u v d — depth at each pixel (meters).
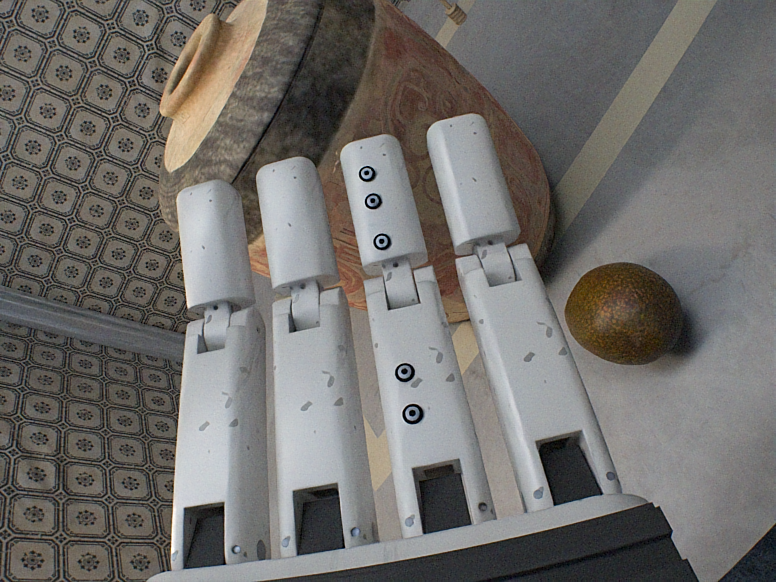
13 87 0.554
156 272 0.792
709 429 0.289
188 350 0.094
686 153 0.353
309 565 0.059
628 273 0.295
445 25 0.651
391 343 0.086
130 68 0.616
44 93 0.578
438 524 0.068
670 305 0.284
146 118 0.661
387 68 0.257
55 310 0.708
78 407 0.625
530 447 0.071
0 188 0.607
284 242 0.098
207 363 0.091
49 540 0.442
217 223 0.101
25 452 0.512
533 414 0.074
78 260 0.716
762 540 0.722
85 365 0.703
